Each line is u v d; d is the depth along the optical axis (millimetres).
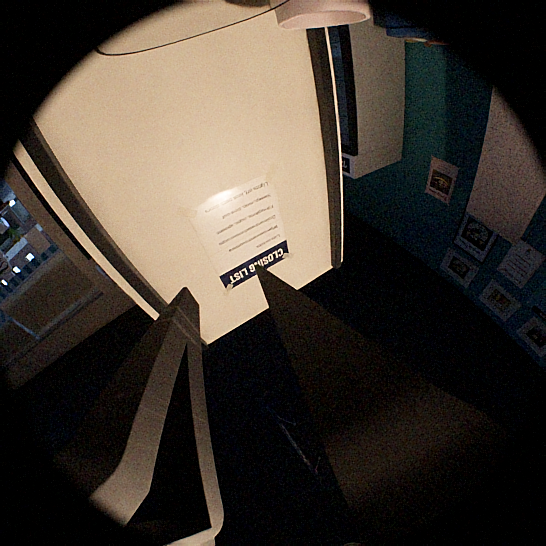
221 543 1070
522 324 1435
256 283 694
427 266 2472
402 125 1693
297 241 674
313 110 430
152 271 481
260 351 2273
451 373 1648
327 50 315
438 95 1221
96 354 2612
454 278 2124
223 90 321
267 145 440
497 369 1489
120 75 217
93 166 285
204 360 2315
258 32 265
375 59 1129
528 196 737
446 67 992
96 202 324
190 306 72
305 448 1582
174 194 406
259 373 2120
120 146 293
